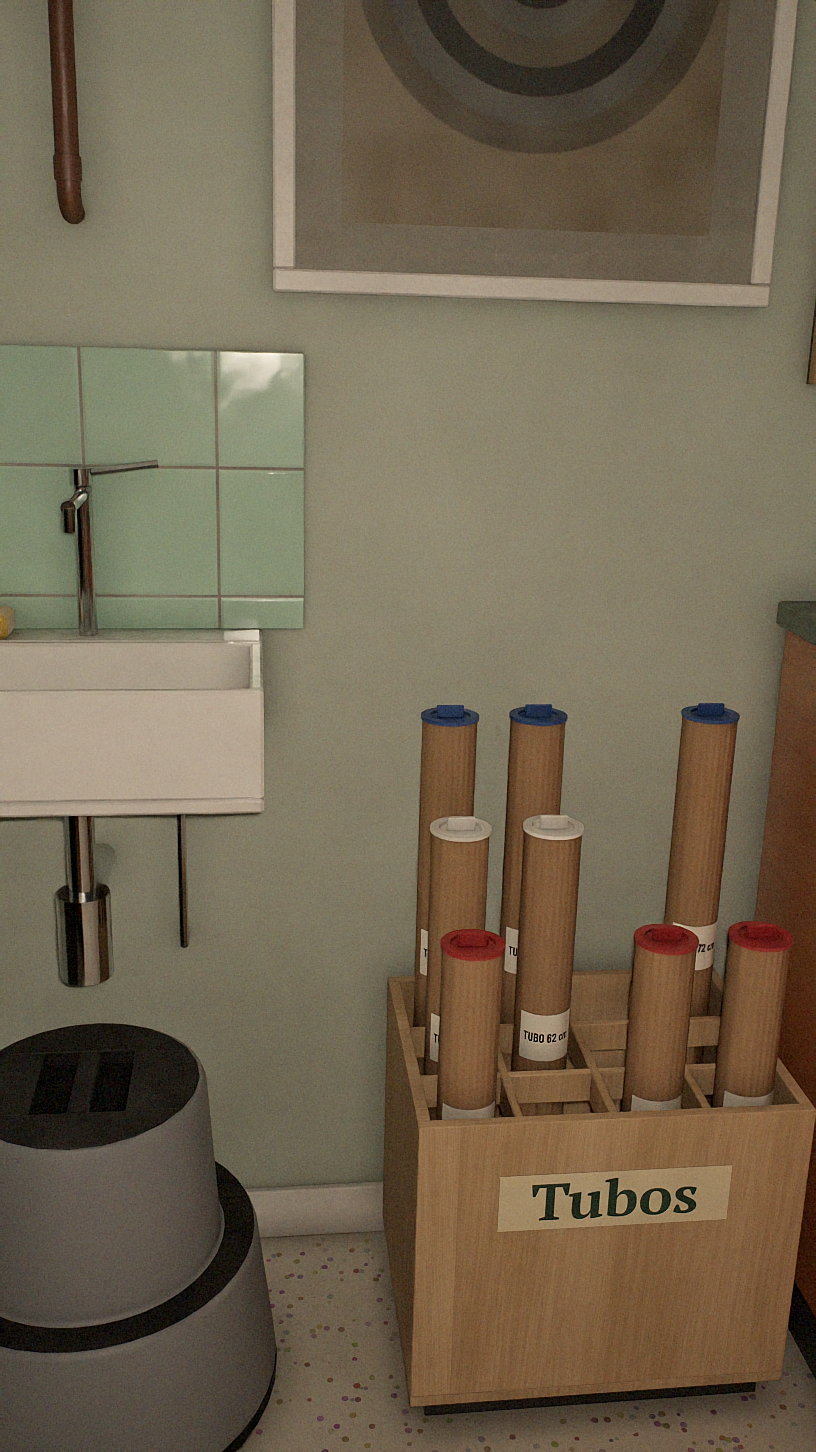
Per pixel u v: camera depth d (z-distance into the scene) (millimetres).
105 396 1459
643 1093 1435
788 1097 1468
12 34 1353
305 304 1464
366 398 1501
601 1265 1452
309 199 1422
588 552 1585
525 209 1451
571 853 1457
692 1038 1637
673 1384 1513
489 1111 1419
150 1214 1368
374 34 1382
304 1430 1485
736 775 1695
